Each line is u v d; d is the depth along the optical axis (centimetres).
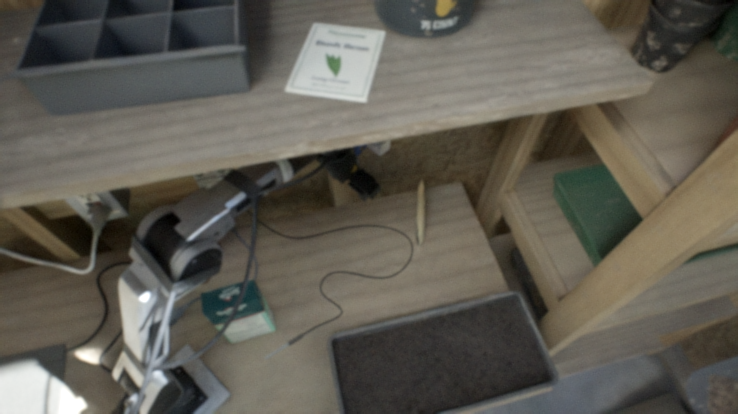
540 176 104.8
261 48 46.1
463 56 45.8
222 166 38.6
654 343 158.5
